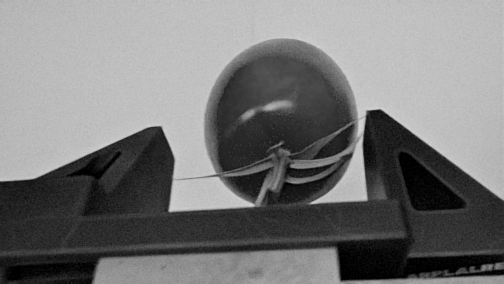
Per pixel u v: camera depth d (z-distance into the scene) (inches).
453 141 14.65
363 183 14.91
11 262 2.98
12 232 3.01
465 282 2.73
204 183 15.98
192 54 17.20
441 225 3.71
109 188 3.57
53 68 18.29
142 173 4.25
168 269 2.80
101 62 17.91
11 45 18.95
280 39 6.02
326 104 4.83
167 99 16.98
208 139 5.29
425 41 15.56
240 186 5.14
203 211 2.93
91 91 17.70
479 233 3.62
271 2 17.03
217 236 2.79
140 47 17.71
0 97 18.48
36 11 19.08
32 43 18.76
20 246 2.93
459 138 14.64
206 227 2.85
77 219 3.01
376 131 4.52
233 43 16.96
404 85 15.36
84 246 2.87
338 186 15.05
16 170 17.58
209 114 5.31
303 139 4.78
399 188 4.01
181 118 16.70
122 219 2.97
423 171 4.19
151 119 16.93
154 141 4.68
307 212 2.82
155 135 4.73
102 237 2.90
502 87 14.73
